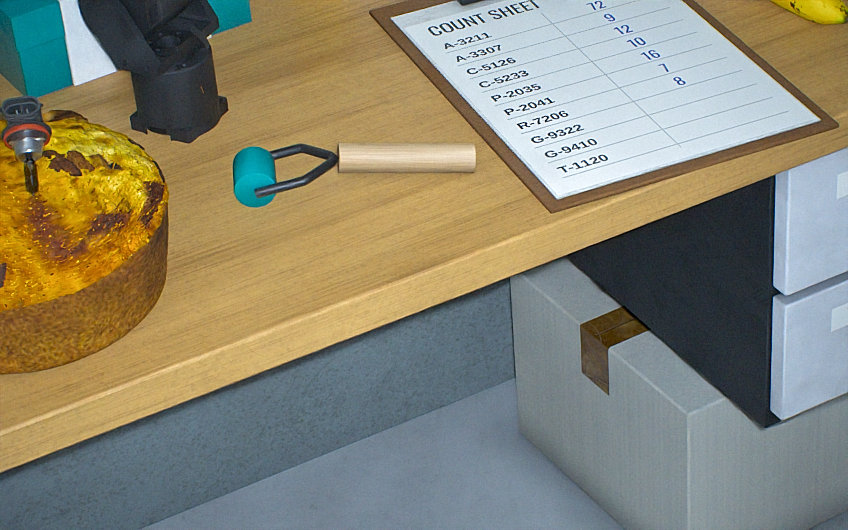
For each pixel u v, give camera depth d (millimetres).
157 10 1663
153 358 1501
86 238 1455
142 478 2453
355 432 2575
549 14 1826
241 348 1512
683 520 2211
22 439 1460
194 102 1703
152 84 1691
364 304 1547
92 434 1486
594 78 1741
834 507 2316
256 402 2481
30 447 1466
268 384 2476
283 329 1522
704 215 1835
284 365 2474
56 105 1773
